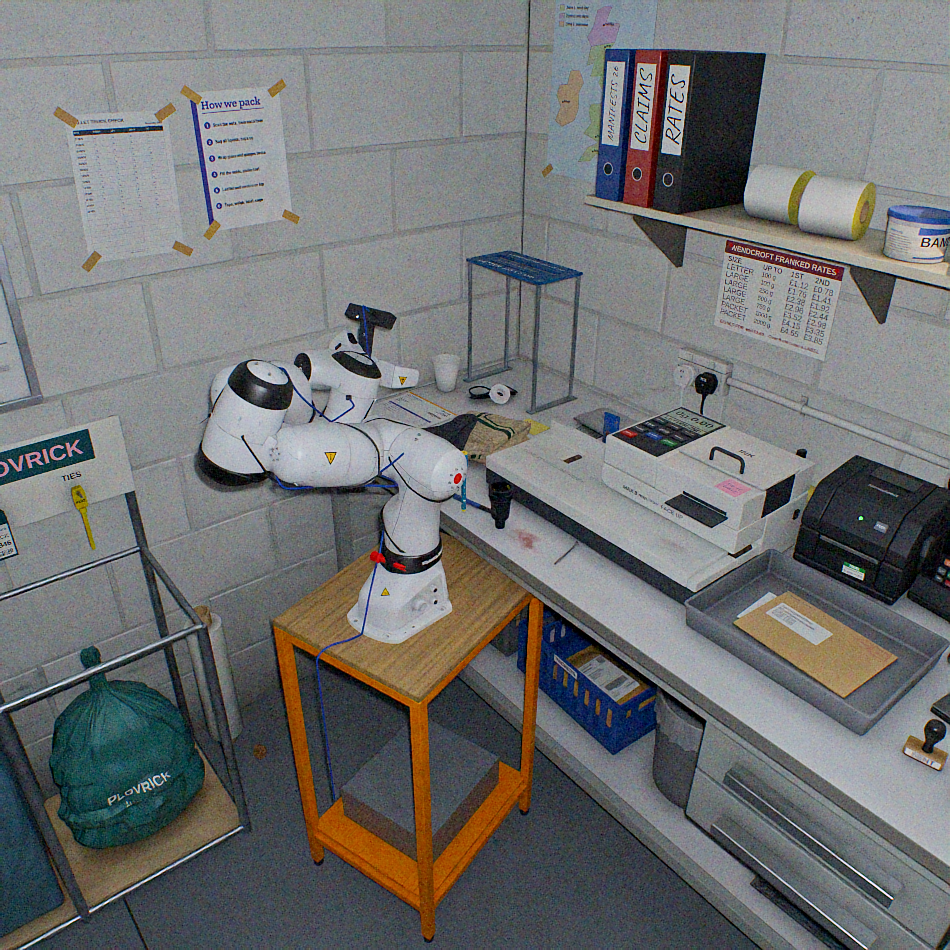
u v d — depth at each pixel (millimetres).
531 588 1645
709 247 1901
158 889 1918
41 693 1539
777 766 1249
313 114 1856
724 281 1895
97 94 1558
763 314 1839
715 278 1915
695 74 1527
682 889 1930
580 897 1914
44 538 1848
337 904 1895
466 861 1857
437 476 1406
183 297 1835
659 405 2183
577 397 2305
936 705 1235
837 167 1598
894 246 1354
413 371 1785
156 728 1879
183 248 1788
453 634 1563
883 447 1707
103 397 1808
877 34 1455
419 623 1577
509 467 1786
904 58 1432
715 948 1799
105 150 1607
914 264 1334
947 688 1289
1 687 1921
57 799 2089
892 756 1168
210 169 1756
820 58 1557
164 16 1575
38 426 1741
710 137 1625
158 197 1710
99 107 1570
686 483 1516
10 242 1565
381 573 1574
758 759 1298
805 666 1323
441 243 2234
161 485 1986
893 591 1456
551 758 2054
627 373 2241
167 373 1885
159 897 1900
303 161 1886
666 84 1579
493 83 2130
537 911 1883
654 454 1573
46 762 2082
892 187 1525
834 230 1473
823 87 1567
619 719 1963
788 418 1874
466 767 1953
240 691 2415
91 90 1548
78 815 1838
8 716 1918
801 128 1631
